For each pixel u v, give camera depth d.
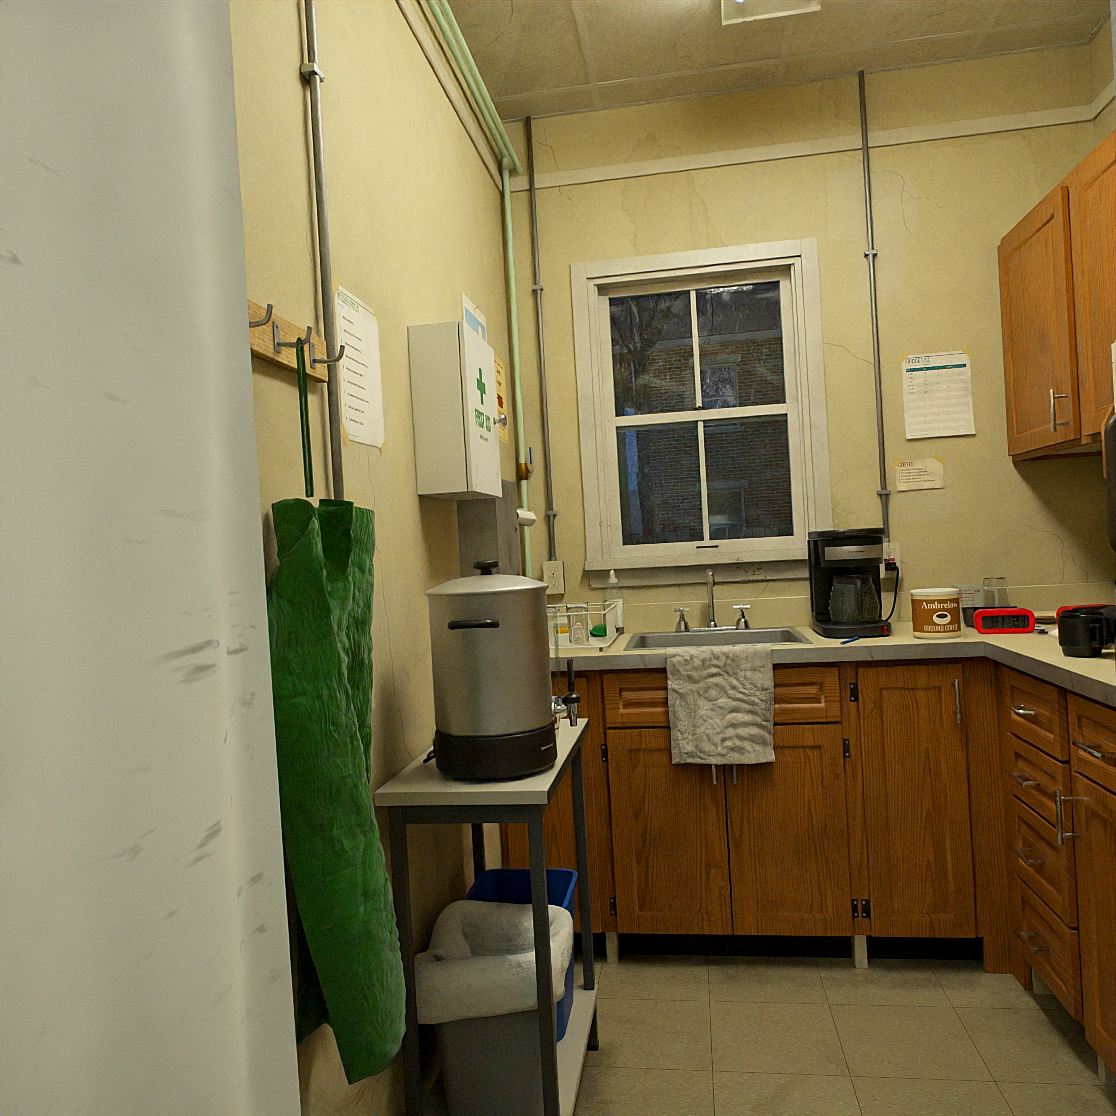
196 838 0.354
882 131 2.871
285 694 1.181
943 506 2.872
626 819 2.470
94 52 0.325
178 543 0.354
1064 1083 1.870
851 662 2.386
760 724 2.377
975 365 2.849
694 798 2.444
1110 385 2.118
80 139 0.315
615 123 3.019
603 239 3.032
